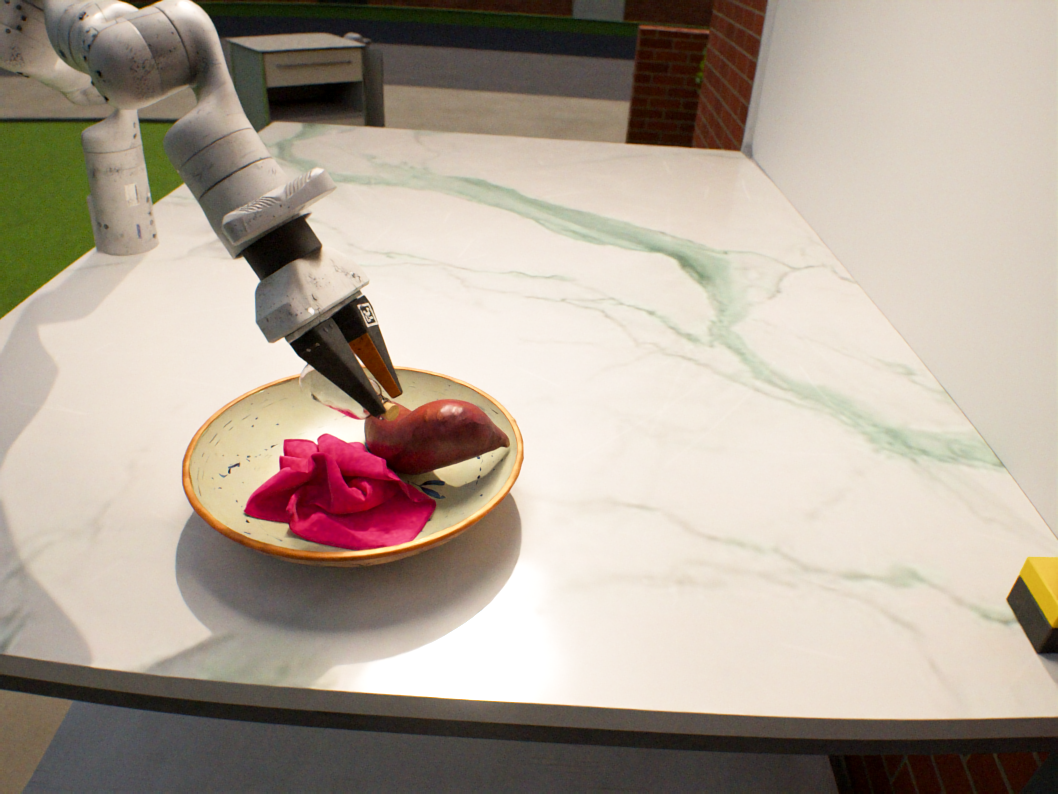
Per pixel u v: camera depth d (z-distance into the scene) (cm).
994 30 92.0
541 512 76.3
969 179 98.6
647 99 526.1
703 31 512.4
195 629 61.4
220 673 58.0
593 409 93.4
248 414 79.6
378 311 113.3
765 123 196.9
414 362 100.8
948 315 102.9
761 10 257.9
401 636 62.2
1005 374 88.9
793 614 66.7
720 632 64.5
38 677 58.5
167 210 145.5
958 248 101.0
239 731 118.1
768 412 95.2
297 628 62.2
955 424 95.3
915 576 71.5
